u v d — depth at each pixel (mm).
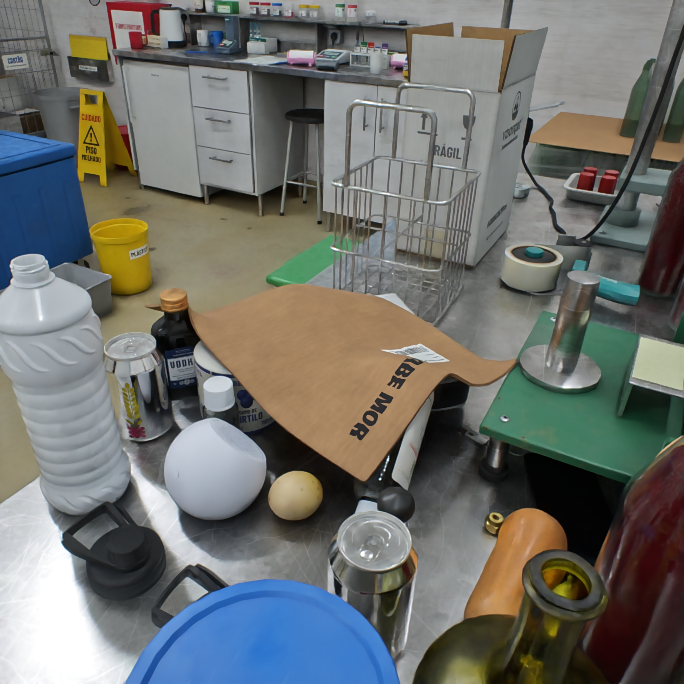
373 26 3327
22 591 512
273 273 1734
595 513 588
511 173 1161
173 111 3742
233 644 352
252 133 3520
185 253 3284
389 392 597
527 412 619
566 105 3175
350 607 371
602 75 3032
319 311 753
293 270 1754
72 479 555
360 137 3176
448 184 1046
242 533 570
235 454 555
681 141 2628
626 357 714
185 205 3949
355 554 419
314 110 3633
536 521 516
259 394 622
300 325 725
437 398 712
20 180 2496
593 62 3026
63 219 2732
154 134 3905
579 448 573
